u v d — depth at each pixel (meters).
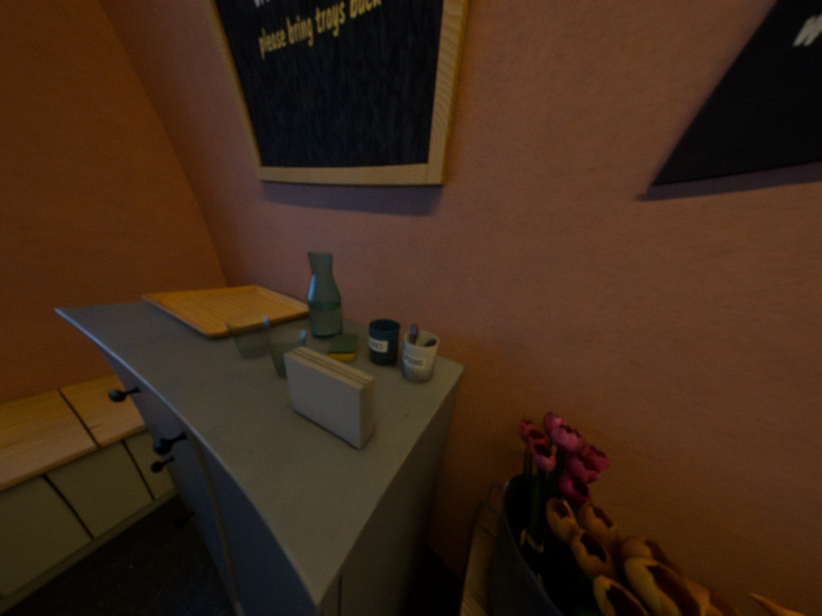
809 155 0.280
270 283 0.997
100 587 0.856
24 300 0.898
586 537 0.316
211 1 0.626
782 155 0.284
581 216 0.365
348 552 0.233
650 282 0.350
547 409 0.487
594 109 0.334
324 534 0.241
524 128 0.373
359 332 0.679
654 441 0.412
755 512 0.388
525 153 0.380
